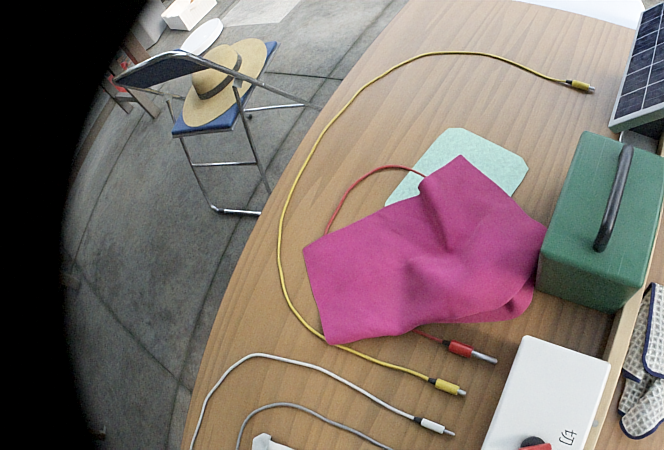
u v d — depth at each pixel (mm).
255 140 1442
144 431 1064
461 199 523
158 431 1070
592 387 376
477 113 571
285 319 483
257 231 522
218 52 914
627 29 633
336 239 511
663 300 463
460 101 579
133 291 1248
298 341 475
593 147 406
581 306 486
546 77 587
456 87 588
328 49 1591
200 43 1645
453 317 454
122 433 1048
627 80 470
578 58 606
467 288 446
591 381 377
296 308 488
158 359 1161
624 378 460
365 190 536
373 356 470
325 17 1682
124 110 1581
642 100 425
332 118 578
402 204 523
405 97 584
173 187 1398
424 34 631
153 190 1403
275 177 1379
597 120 566
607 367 381
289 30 1673
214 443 428
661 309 459
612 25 636
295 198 536
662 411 427
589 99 578
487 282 451
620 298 408
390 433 443
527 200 527
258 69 1005
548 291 476
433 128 564
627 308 443
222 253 1290
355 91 593
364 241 508
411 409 452
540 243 475
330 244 508
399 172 543
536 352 386
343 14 1678
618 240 376
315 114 1464
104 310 1219
